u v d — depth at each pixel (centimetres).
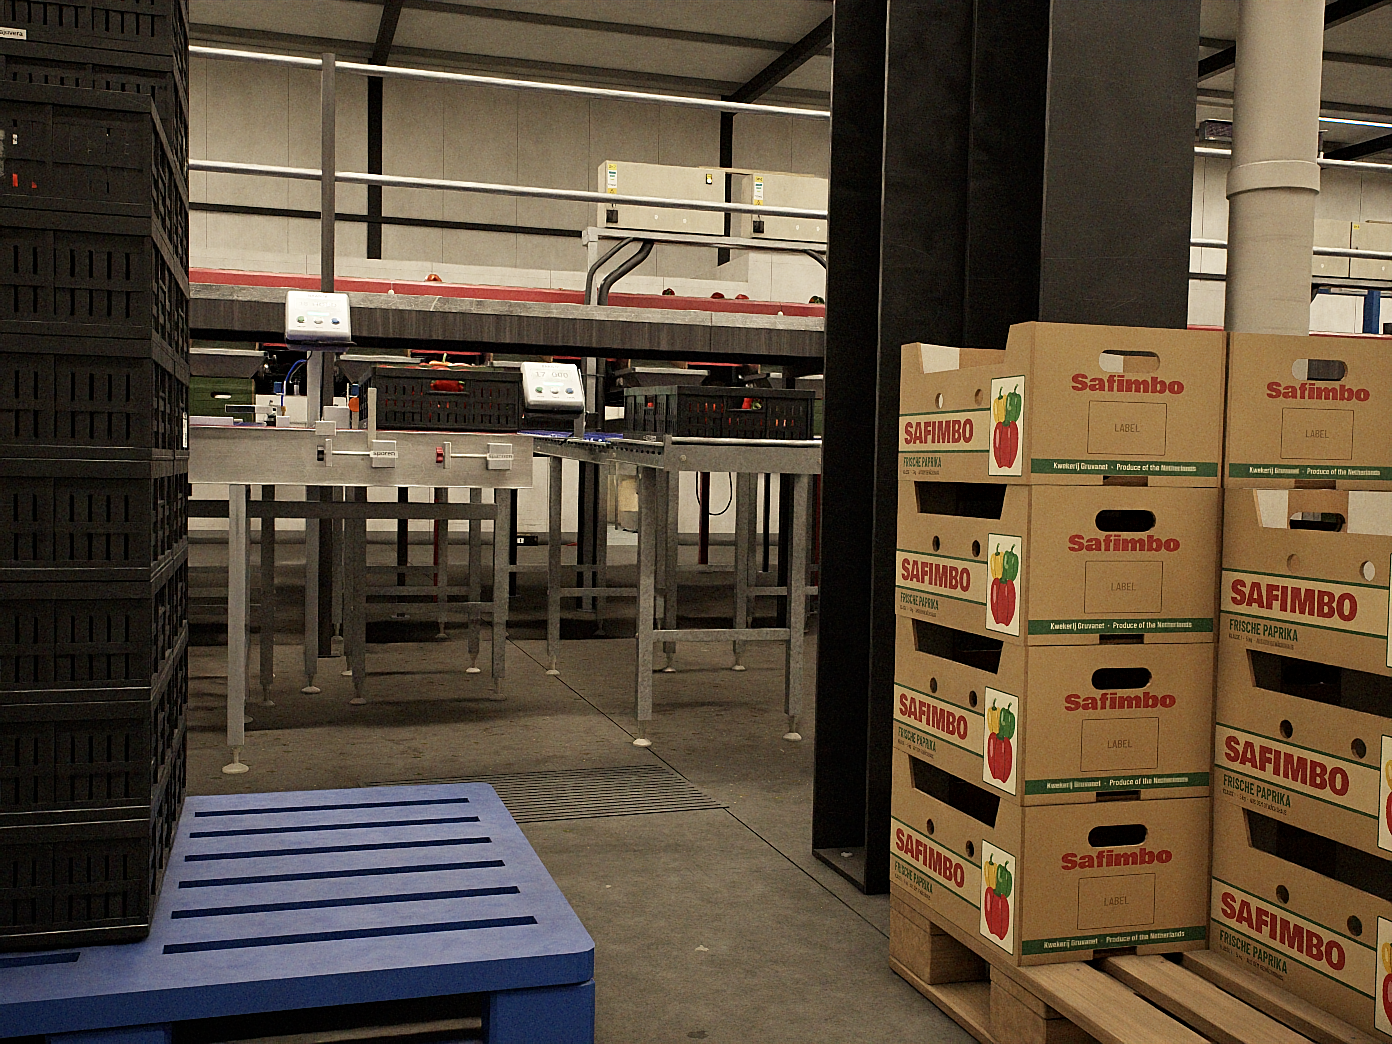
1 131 175.5
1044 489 184.4
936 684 222.7
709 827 309.4
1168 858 192.3
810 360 688.8
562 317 596.7
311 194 1788.9
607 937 236.4
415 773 357.2
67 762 181.3
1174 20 234.6
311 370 469.9
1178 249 237.0
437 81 570.2
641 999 209.4
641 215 755.9
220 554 1144.8
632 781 350.6
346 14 1628.6
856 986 216.5
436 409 369.9
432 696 474.4
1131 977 185.2
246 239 1768.8
